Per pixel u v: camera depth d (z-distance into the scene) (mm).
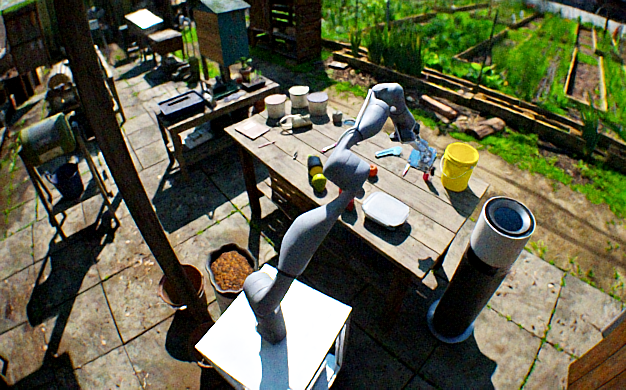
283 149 1873
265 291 735
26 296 1482
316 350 875
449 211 1395
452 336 1492
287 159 1786
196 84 4814
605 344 903
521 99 3953
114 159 835
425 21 8766
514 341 1404
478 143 3239
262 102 3276
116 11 8711
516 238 1007
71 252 1941
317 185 1531
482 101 3756
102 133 783
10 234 1950
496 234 1052
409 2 9073
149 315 1613
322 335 922
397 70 4826
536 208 2334
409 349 1477
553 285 1674
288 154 1833
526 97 3878
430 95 4287
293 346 887
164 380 1268
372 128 838
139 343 1436
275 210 2478
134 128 3639
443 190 1523
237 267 1497
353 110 3947
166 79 5081
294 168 1714
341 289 1852
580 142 2940
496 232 1050
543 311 1527
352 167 736
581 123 3370
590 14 10264
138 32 5598
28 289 1542
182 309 1464
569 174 2680
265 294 729
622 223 1993
